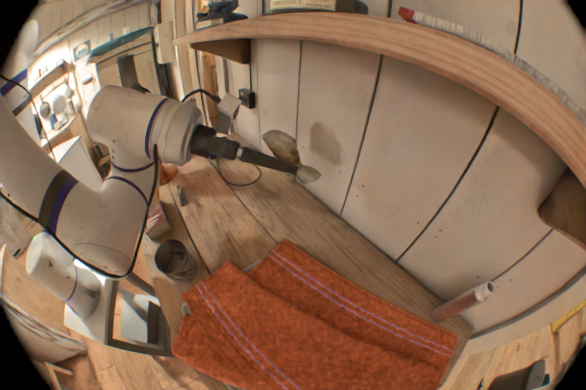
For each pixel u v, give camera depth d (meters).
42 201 0.092
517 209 0.163
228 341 0.248
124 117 0.190
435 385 0.181
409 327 0.286
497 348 0.618
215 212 0.471
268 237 0.433
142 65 1.208
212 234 0.424
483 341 0.226
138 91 0.211
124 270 0.183
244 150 0.251
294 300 0.329
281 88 0.444
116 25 0.987
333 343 0.261
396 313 0.310
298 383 0.200
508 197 0.172
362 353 0.245
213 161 0.618
